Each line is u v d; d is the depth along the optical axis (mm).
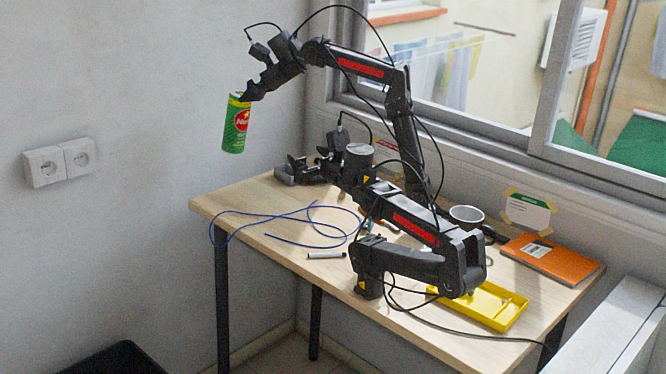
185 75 1747
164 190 1833
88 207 1659
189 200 1748
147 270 1891
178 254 1965
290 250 1539
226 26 1796
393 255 1266
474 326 1310
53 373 1761
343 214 1730
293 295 2525
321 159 1363
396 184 1920
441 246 1155
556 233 1646
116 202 1720
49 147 1506
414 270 1228
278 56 1576
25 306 1619
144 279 1895
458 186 1821
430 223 1152
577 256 1579
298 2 1978
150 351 2021
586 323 1344
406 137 1572
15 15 1353
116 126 1637
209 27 1752
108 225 1727
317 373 2380
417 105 1940
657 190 1483
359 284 1371
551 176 1642
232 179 2031
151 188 1795
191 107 1802
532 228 1690
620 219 1513
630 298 1442
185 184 1886
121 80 1602
